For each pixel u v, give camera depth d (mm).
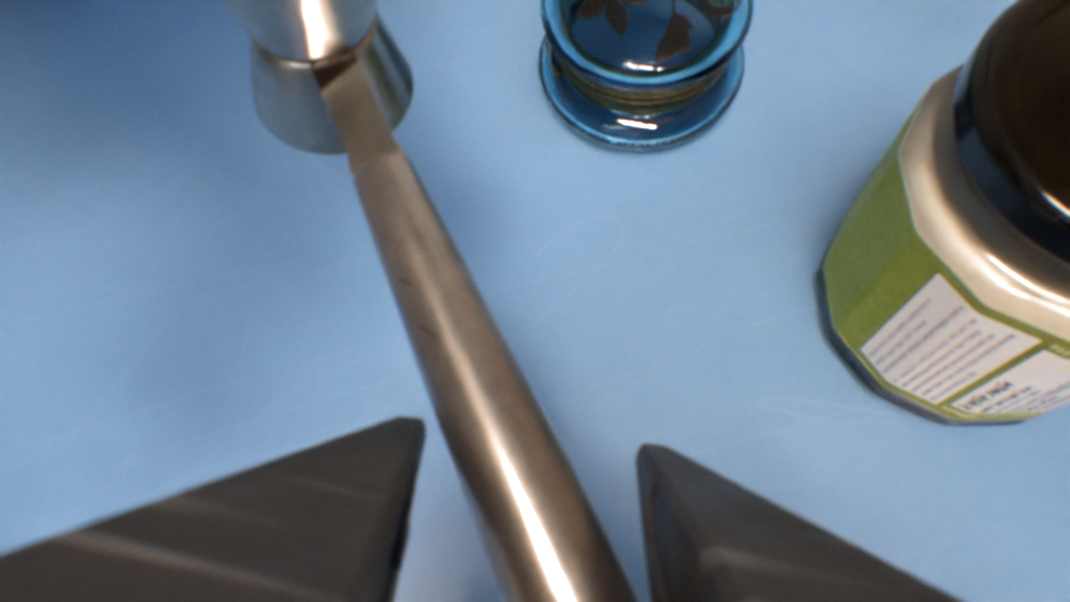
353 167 106
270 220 241
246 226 241
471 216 237
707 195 234
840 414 204
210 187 248
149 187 249
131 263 238
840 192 231
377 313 226
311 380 218
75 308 233
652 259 226
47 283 237
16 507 209
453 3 273
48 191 251
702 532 74
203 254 238
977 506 193
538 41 263
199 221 243
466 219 236
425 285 96
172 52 272
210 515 63
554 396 212
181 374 222
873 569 70
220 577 53
